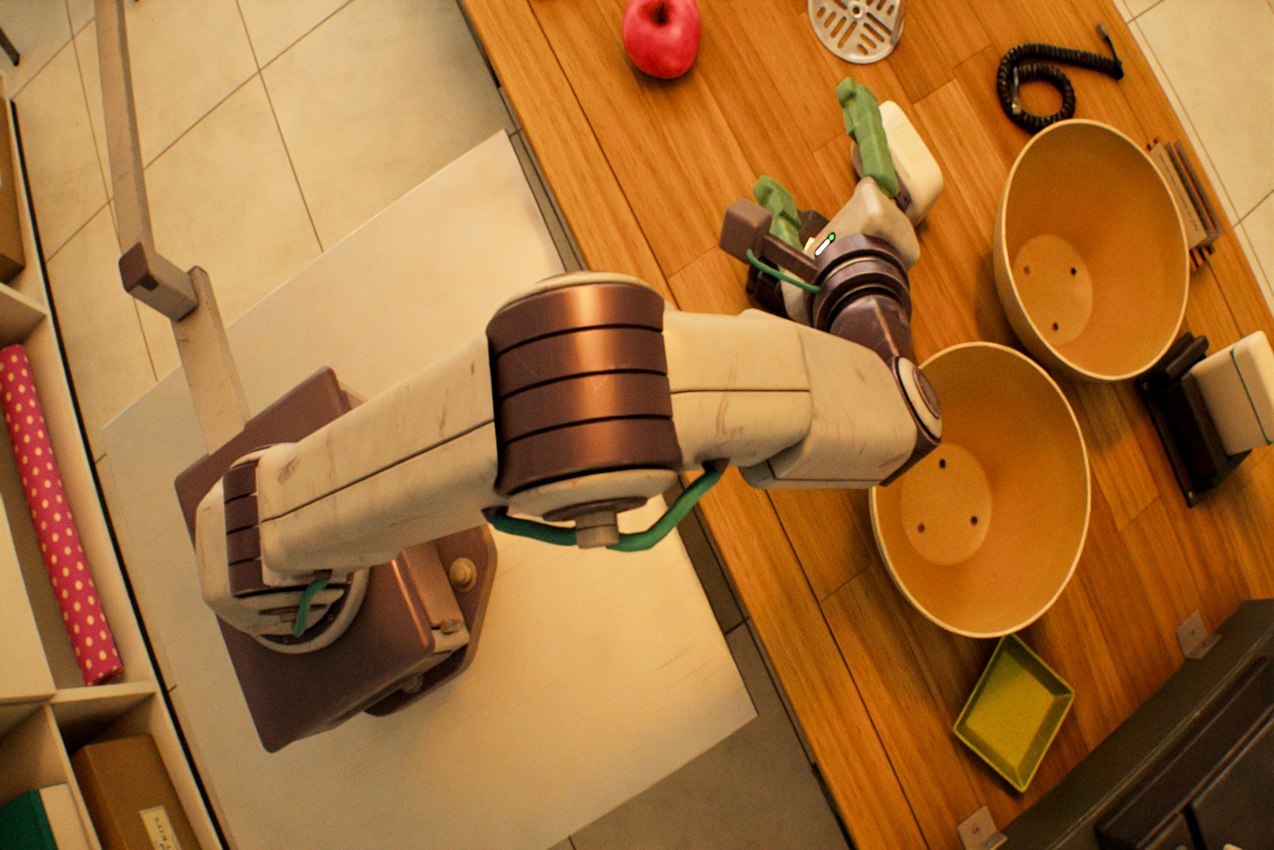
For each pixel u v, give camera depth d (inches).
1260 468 30.42
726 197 32.59
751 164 32.70
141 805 56.76
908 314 22.54
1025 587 27.78
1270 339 31.01
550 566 35.29
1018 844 27.34
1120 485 30.67
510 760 34.44
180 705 67.29
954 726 29.19
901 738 30.02
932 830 29.55
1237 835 21.34
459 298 36.75
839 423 15.91
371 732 34.78
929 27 33.12
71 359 71.47
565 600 35.11
